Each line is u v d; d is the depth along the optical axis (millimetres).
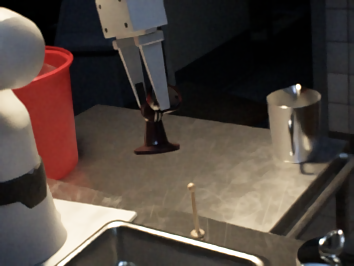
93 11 3241
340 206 1484
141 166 1441
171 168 1414
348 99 2974
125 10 723
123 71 3277
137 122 1681
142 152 798
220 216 1206
